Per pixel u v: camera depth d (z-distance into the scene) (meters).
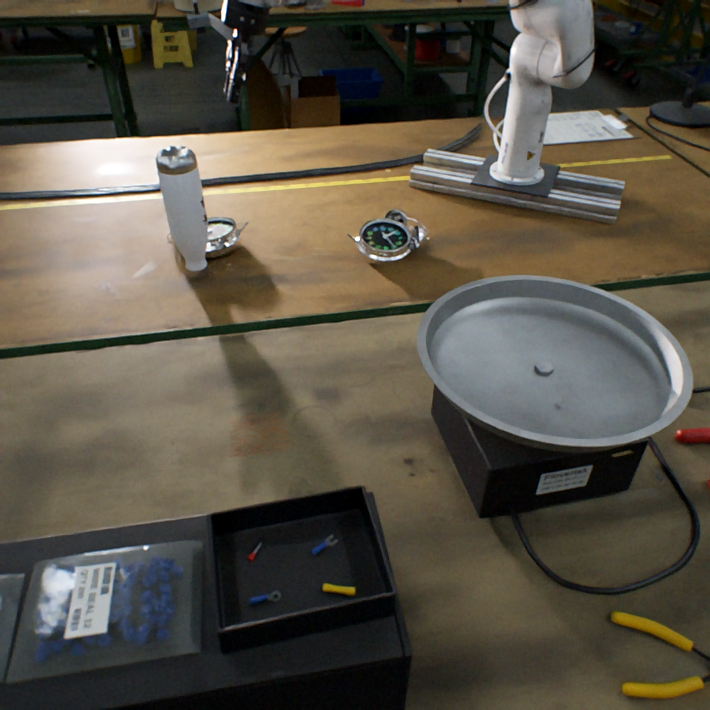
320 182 1.632
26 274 1.290
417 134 1.884
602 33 5.499
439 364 0.849
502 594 0.773
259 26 1.118
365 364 1.093
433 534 0.836
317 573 0.556
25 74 5.025
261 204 1.536
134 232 1.425
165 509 0.861
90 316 1.187
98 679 0.490
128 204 1.525
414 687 0.689
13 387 1.039
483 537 0.833
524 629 0.741
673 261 1.359
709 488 0.900
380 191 1.597
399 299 1.241
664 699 0.686
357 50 5.684
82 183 1.607
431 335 0.868
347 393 1.037
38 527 0.838
